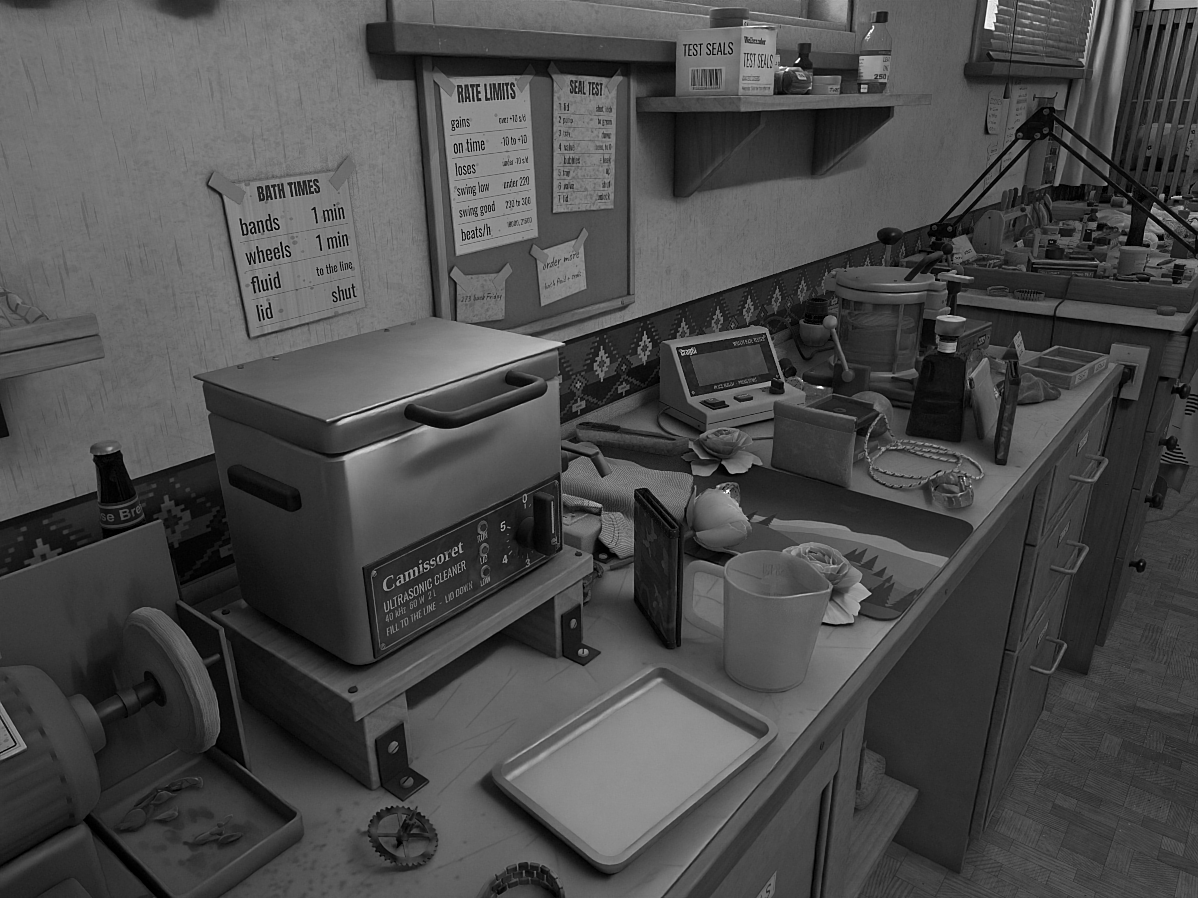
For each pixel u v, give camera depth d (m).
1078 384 1.553
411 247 1.029
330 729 0.670
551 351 0.719
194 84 0.795
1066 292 2.001
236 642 0.707
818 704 0.747
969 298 2.094
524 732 0.718
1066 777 1.882
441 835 0.618
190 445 0.869
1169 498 3.166
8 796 0.464
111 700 0.547
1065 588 1.773
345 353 0.706
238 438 0.638
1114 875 1.645
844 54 1.682
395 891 0.575
